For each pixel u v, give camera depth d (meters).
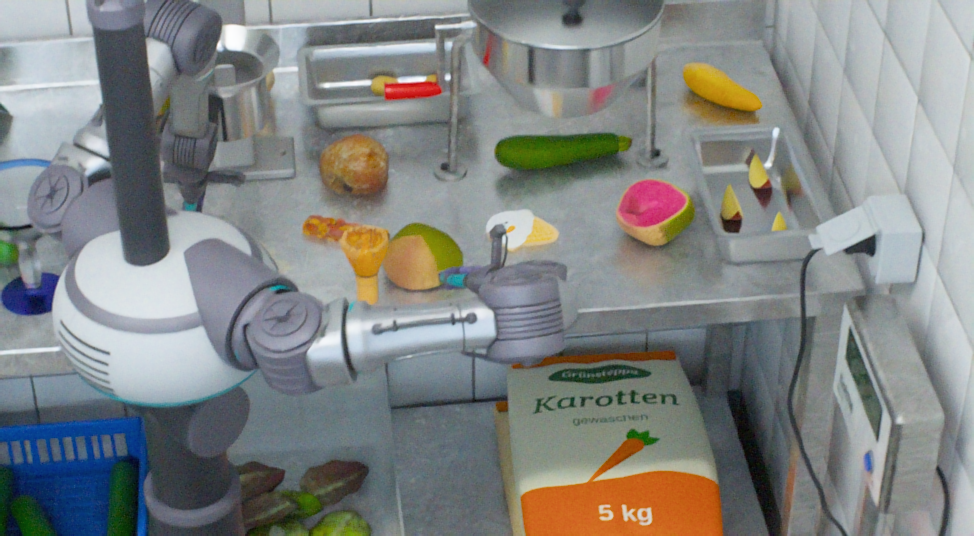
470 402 3.619
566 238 2.792
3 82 3.085
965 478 2.400
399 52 3.074
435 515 3.356
